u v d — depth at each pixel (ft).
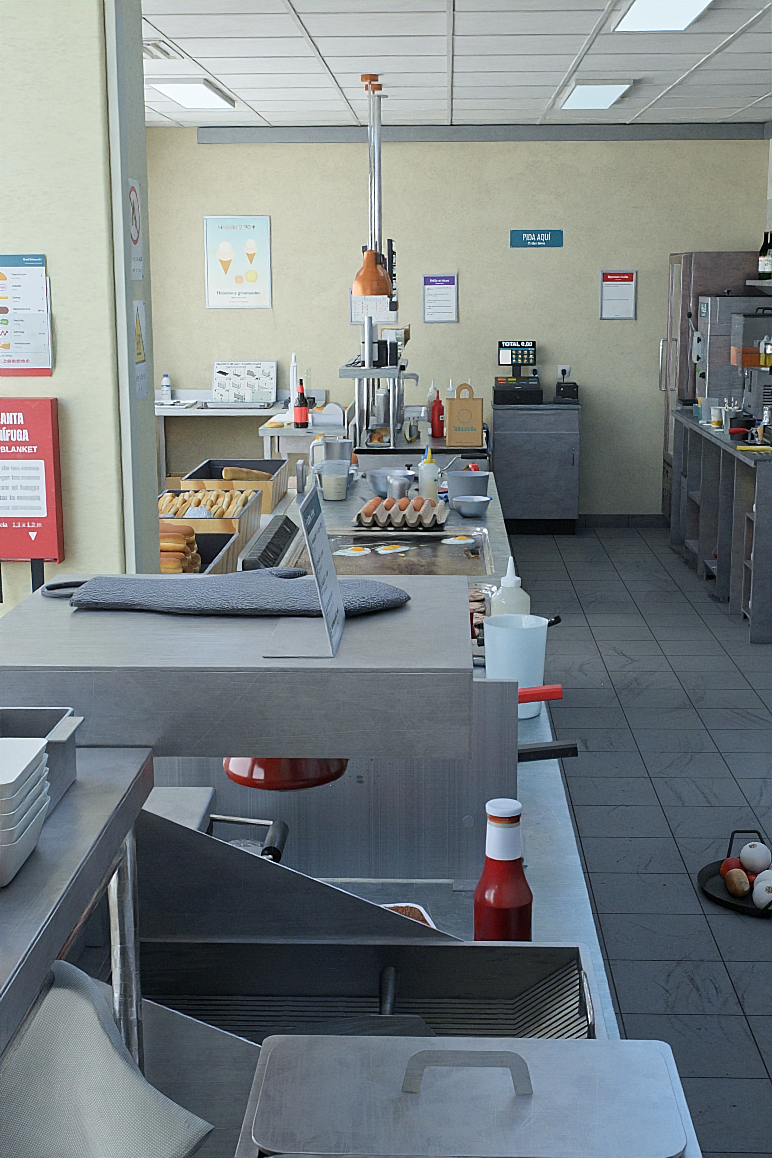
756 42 21.966
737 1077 11.328
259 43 21.881
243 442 35.609
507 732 7.230
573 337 34.862
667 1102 3.914
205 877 5.745
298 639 4.510
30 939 3.040
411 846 7.359
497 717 7.217
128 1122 3.310
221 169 34.418
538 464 34.282
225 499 17.038
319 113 31.488
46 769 3.515
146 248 10.687
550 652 24.021
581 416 35.206
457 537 17.245
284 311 34.985
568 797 17.384
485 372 35.089
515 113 31.635
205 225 34.634
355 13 19.276
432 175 34.276
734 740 19.475
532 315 34.799
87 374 9.719
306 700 4.243
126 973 4.273
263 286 34.874
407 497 19.258
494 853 6.272
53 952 3.193
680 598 27.959
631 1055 4.150
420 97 28.687
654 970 13.069
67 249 9.571
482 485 18.891
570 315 34.768
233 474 18.982
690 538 31.241
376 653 4.368
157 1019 4.448
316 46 22.191
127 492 9.909
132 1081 3.315
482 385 35.150
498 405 34.018
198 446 35.666
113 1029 3.571
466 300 34.787
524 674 9.960
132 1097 3.311
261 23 20.133
